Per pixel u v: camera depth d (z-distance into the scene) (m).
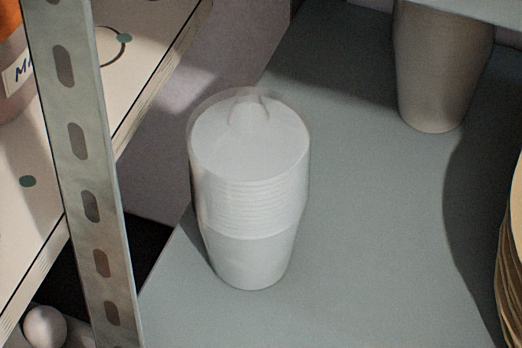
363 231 0.764
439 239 0.759
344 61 0.863
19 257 0.777
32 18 0.485
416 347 0.707
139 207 1.255
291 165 0.645
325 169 0.797
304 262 0.749
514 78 0.850
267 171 0.642
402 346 0.708
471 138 0.814
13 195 0.811
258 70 1.015
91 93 0.508
